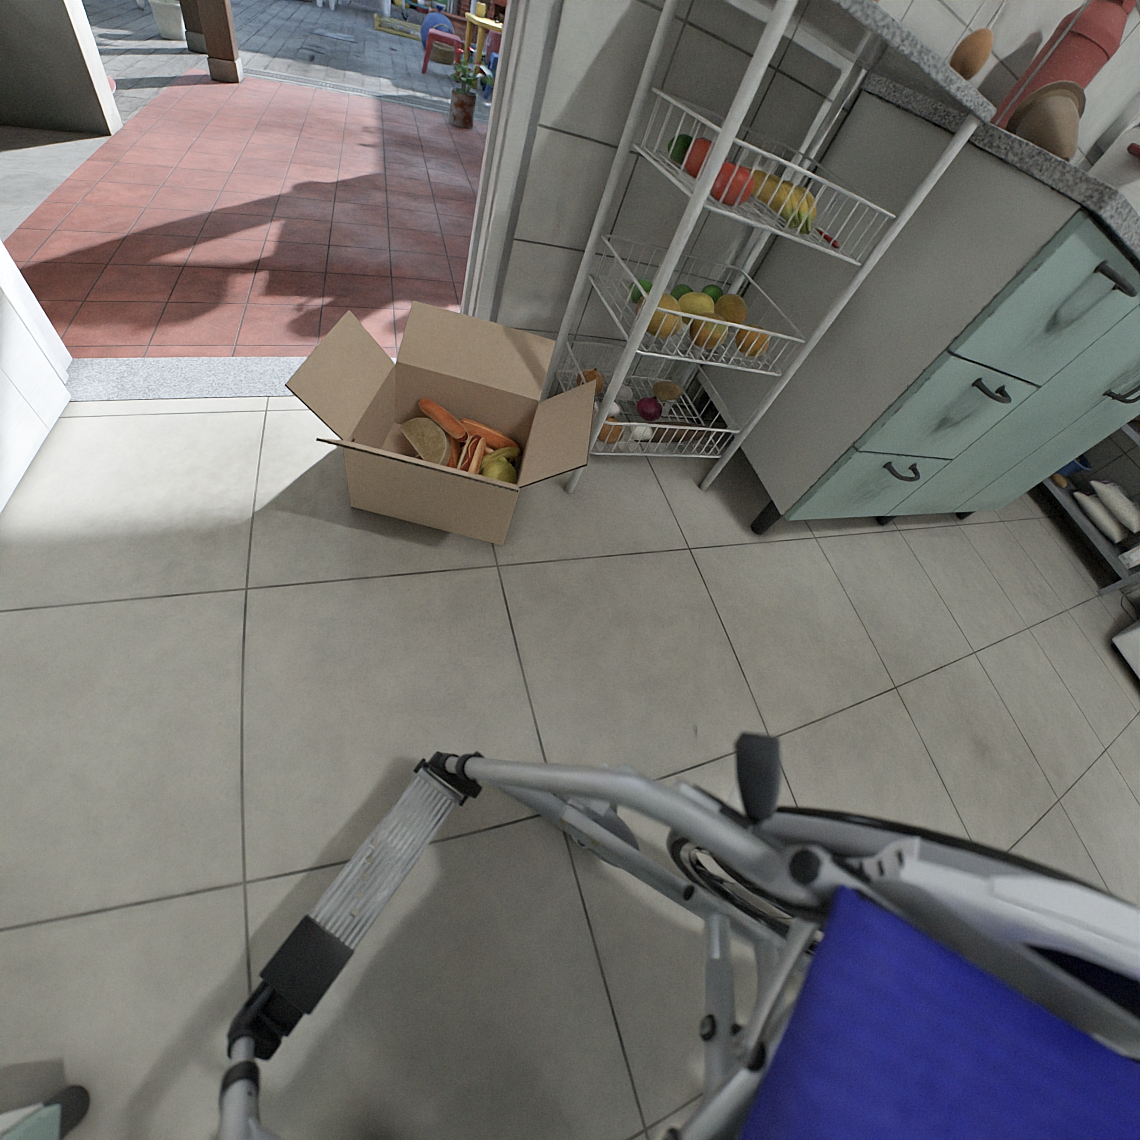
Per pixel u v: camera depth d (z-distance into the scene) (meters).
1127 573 1.659
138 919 0.458
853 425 0.844
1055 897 0.213
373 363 0.817
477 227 0.832
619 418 1.254
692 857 0.572
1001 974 0.286
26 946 0.407
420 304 0.851
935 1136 0.172
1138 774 1.169
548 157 0.709
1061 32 0.589
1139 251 0.520
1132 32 0.660
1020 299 0.575
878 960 0.218
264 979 0.397
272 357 1.012
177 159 1.431
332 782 0.615
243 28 2.871
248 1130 0.258
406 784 0.646
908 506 1.189
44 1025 0.378
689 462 1.242
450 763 0.536
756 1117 0.182
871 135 0.702
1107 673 1.418
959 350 0.648
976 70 0.465
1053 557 1.768
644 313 0.689
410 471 0.771
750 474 1.302
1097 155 0.885
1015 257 0.549
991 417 0.873
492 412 0.957
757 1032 0.255
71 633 0.593
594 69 0.610
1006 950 0.257
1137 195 0.701
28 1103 0.342
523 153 0.694
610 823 0.566
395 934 0.538
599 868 0.657
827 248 0.656
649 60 0.584
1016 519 1.831
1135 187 0.699
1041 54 0.622
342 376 0.745
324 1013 0.469
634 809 0.303
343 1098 0.429
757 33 0.604
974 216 0.586
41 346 0.733
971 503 1.341
